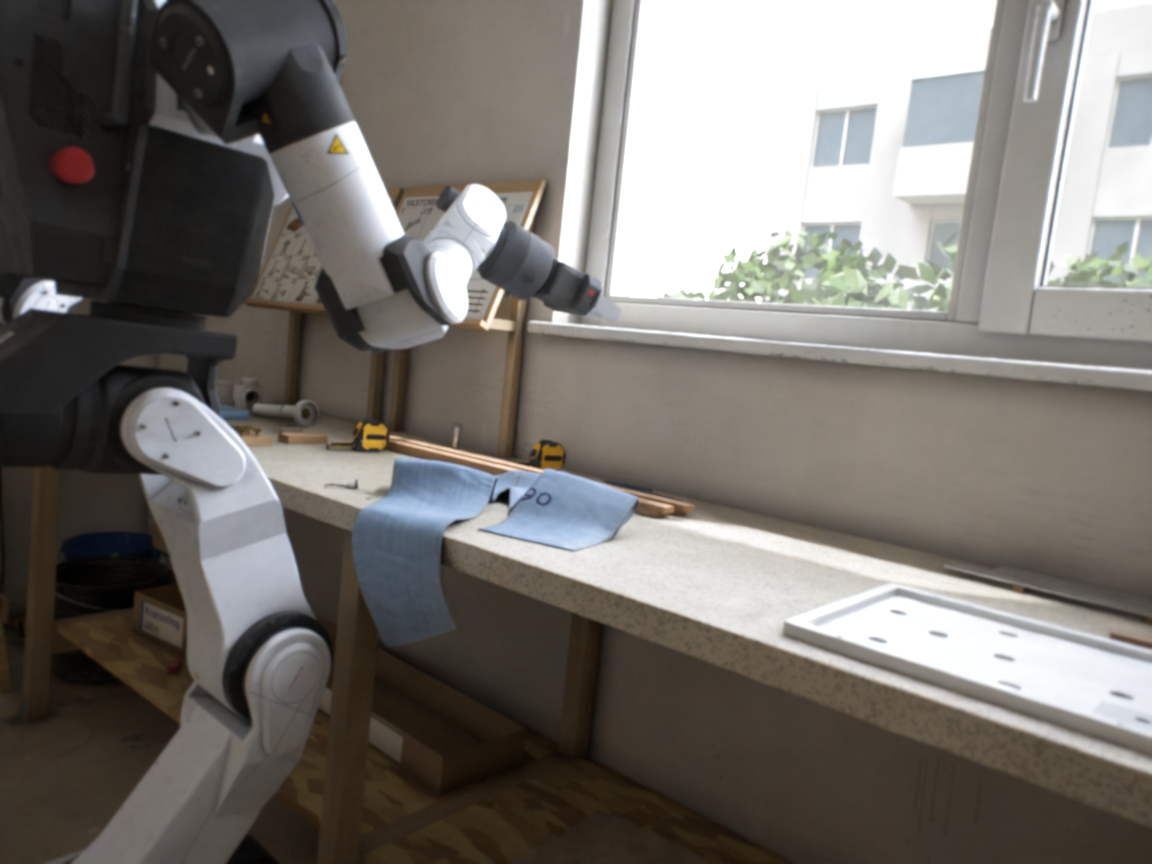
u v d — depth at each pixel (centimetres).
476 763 160.1
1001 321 132.8
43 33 81.7
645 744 168.7
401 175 215.5
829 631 83.1
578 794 159.9
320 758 163.6
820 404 144.8
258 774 110.2
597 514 120.9
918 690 73.6
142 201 88.1
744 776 154.7
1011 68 133.8
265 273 235.1
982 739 69.5
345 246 86.6
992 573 117.9
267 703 107.7
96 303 96.3
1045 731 67.9
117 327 92.6
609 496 122.8
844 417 142.2
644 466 168.3
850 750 142.1
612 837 143.2
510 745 165.8
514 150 190.3
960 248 139.4
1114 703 74.6
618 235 184.4
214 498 101.3
